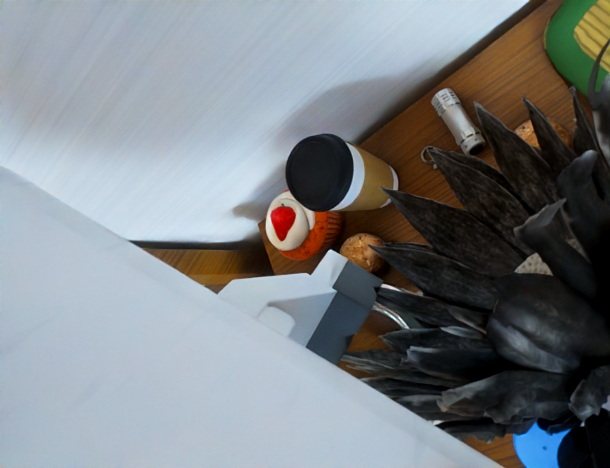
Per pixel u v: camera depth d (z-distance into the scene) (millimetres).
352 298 103
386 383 137
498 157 155
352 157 402
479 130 423
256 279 93
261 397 60
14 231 65
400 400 101
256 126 446
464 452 67
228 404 57
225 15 322
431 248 173
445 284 169
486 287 165
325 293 100
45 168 397
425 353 87
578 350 97
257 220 636
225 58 356
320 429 59
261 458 53
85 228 72
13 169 385
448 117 430
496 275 166
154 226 553
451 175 164
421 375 97
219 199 548
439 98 436
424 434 66
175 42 327
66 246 67
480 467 66
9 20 273
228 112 414
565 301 90
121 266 68
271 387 62
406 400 102
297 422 59
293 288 96
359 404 65
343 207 428
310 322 104
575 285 94
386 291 167
